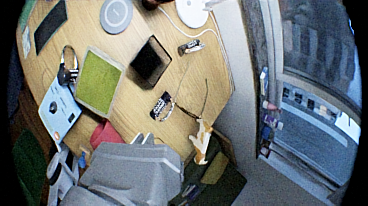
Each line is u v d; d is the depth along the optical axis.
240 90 0.605
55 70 0.159
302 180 0.446
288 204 0.735
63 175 0.269
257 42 0.340
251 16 0.287
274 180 0.808
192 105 0.461
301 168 0.496
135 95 0.327
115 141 0.258
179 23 0.344
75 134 0.232
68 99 0.165
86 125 0.253
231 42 0.455
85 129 0.253
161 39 0.327
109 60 0.188
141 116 0.354
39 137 0.407
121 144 0.117
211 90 0.502
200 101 0.481
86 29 0.196
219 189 1.392
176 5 0.311
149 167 0.092
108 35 0.239
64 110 0.159
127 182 0.074
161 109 0.354
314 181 0.337
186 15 0.327
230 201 1.231
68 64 0.186
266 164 0.801
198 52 0.414
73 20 0.161
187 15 0.329
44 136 0.466
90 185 0.057
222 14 0.394
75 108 0.184
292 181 0.525
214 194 1.381
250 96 0.559
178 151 0.484
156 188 0.075
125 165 0.091
